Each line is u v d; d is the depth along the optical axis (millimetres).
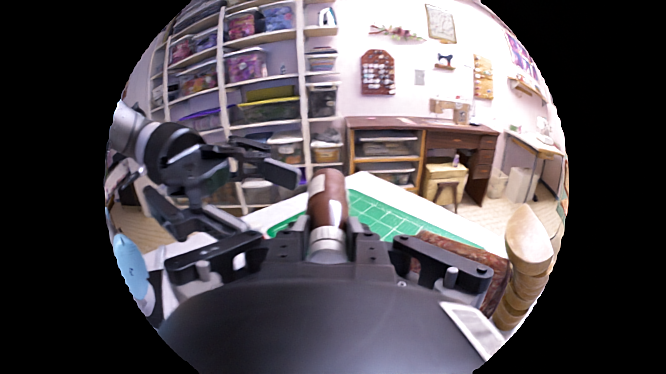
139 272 151
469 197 1946
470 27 1283
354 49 1474
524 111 1659
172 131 161
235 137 229
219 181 181
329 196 164
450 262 76
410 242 101
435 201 1593
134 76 967
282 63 1353
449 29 1329
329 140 1556
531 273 146
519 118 1708
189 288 58
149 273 295
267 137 1552
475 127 1467
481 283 60
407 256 102
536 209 1577
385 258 73
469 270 67
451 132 1420
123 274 101
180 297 56
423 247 94
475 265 70
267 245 104
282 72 1381
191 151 185
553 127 1518
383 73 1555
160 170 153
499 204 1777
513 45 1222
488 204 1800
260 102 1340
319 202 159
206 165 173
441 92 1636
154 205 116
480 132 1397
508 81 1516
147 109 1215
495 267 194
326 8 1207
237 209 1929
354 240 120
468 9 1154
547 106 1535
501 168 1918
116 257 96
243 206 1695
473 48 1401
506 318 186
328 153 1525
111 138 112
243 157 197
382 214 548
